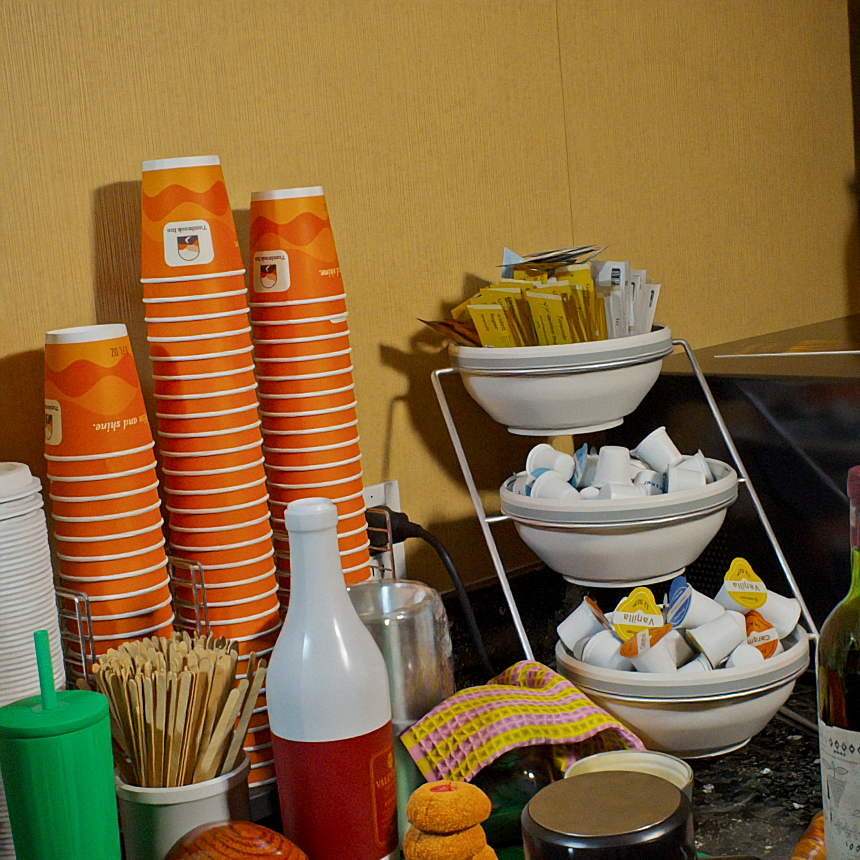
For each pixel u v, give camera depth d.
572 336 1.380
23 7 1.193
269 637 1.247
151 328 1.213
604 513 1.281
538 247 1.595
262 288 1.267
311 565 1.037
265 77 1.351
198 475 1.210
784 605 1.301
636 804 0.810
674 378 1.521
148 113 1.273
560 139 1.610
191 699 1.063
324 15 1.392
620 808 0.807
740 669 1.206
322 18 1.391
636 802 0.812
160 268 1.192
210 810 1.076
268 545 1.249
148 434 1.170
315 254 1.264
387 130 1.449
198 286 1.190
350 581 1.301
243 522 1.223
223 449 1.209
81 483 1.142
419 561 1.503
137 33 1.263
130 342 1.272
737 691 1.206
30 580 1.096
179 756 1.074
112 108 1.250
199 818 1.073
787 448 1.441
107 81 1.246
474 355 1.393
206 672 1.069
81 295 1.239
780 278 1.887
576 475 1.360
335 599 1.042
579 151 1.631
